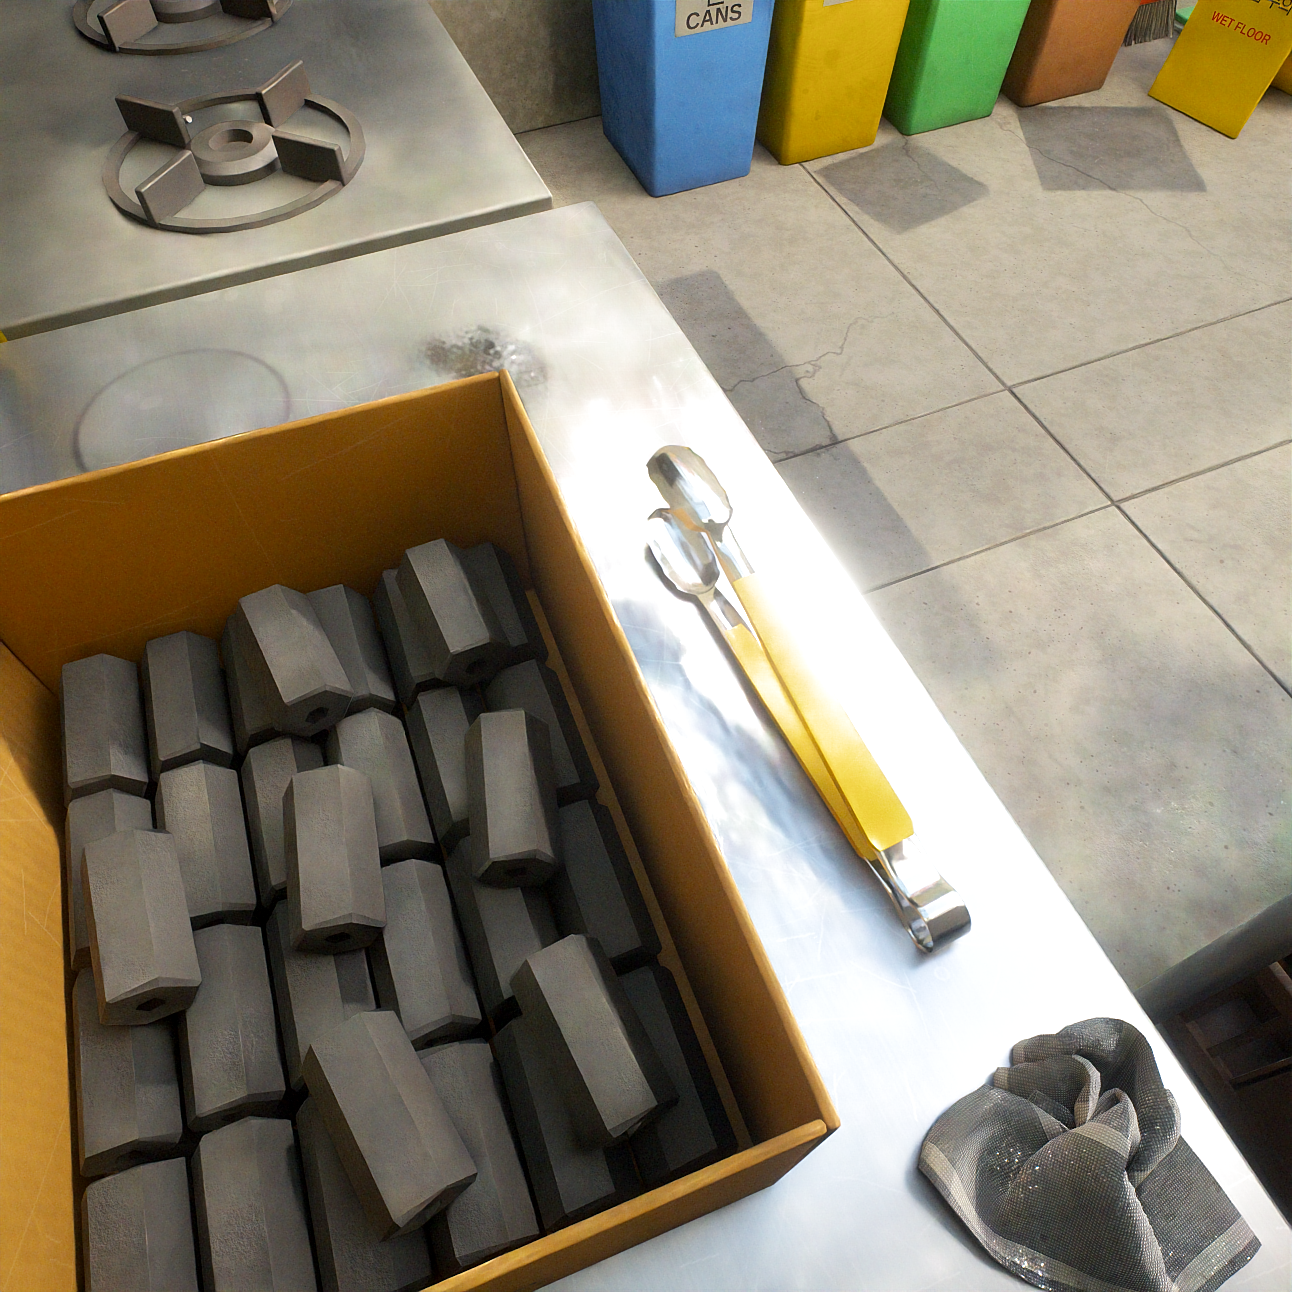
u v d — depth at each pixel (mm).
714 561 593
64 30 1042
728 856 493
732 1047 389
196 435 666
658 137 2094
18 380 699
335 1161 355
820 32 2047
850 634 570
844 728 487
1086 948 466
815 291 2026
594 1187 350
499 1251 357
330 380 697
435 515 504
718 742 530
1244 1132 1036
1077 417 1809
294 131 924
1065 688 1478
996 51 2259
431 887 420
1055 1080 409
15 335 775
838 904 479
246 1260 338
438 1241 350
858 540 1645
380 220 841
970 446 1768
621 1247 364
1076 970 460
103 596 467
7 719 450
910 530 1657
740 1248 398
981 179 2254
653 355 710
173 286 795
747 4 1935
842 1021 448
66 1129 390
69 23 1051
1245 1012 1112
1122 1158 371
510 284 758
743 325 1966
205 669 485
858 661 559
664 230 2150
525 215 868
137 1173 353
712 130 2132
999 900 479
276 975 405
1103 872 1314
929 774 518
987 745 1424
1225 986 911
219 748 461
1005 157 2305
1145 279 2040
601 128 2390
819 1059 439
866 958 464
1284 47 2201
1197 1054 1068
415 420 451
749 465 647
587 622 418
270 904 422
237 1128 361
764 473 643
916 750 526
